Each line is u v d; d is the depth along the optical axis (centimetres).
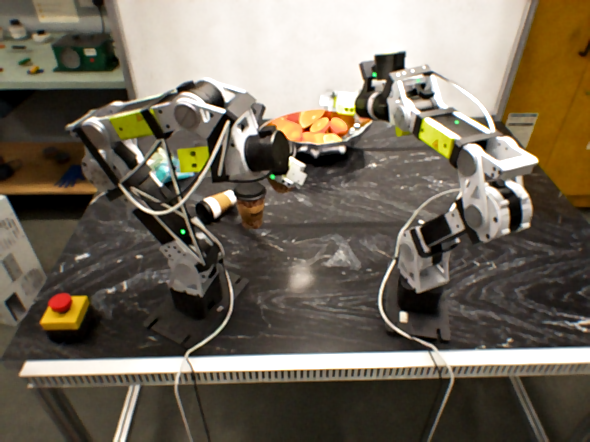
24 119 271.6
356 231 115.9
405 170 139.4
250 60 154.5
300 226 117.4
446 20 148.3
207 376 85.3
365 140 154.5
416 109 77.6
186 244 79.6
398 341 89.1
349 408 168.0
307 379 87.1
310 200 126.6
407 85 85.0
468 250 110.4
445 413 166.7
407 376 87.7
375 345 88.3
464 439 159.1
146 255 108.3
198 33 147.2
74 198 272.6
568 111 220.7
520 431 161.5
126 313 94.2
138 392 149.6
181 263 82.7
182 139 154.3
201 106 60.6
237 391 173.1
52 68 197.6
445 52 155.0
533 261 107.5
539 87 212.9
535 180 135.4
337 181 134.3
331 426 162.5
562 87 213.2
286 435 159.9
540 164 240.4
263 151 63.7
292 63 156.4
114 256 108.0
